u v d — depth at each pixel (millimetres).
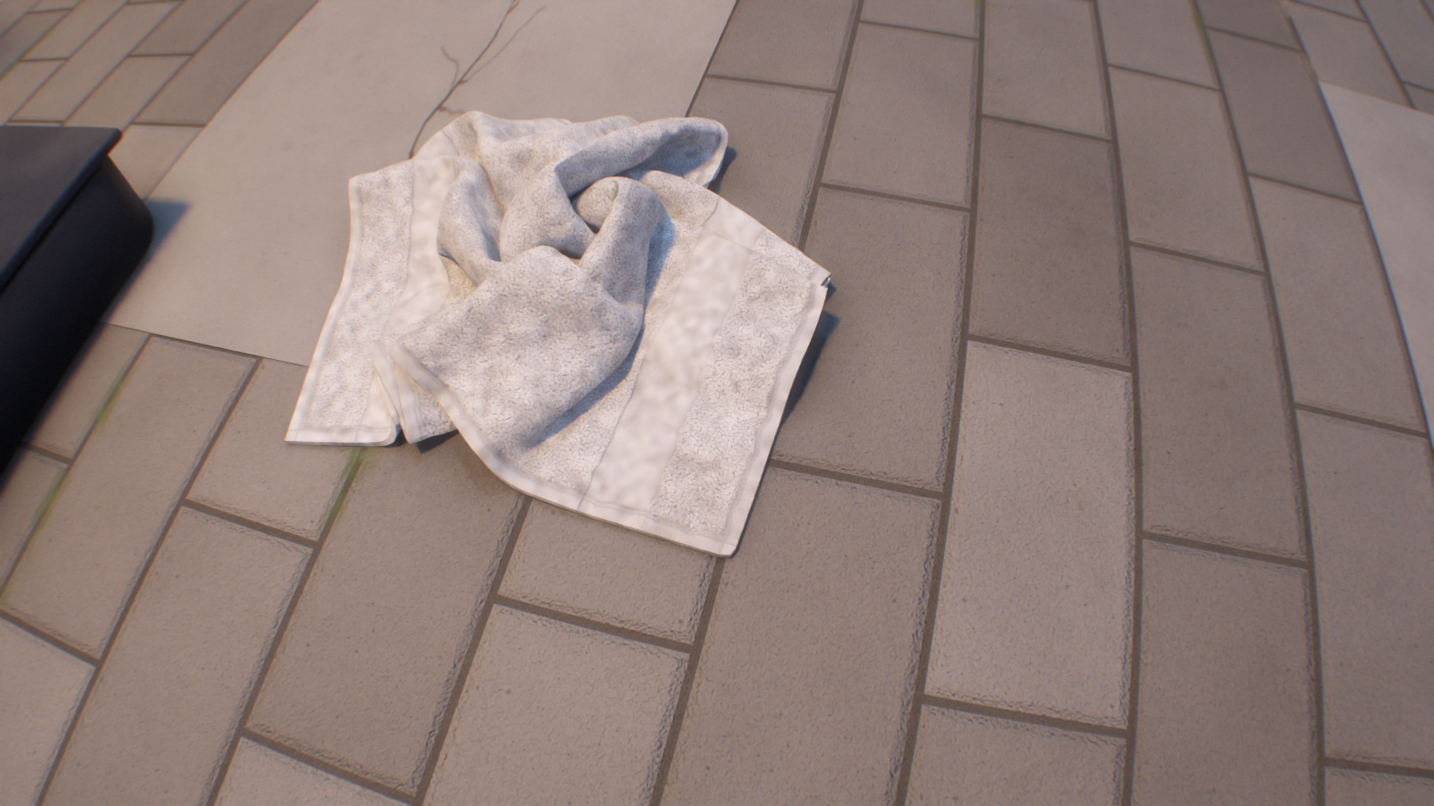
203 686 351
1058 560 367
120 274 490
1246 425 398
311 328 463
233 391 443
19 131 474
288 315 470
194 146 573
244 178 544
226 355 458
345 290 471
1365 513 366
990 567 367
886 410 415
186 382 449
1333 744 308
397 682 352
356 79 598
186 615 371
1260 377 414
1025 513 381
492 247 445
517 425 392
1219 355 423
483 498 399
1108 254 464
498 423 391
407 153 542
